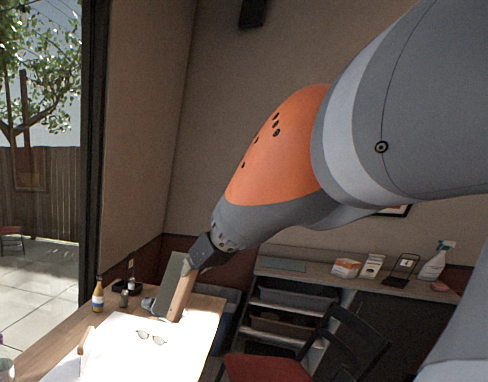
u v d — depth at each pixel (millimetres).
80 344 962
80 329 1280
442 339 98
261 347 2892
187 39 2236
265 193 401
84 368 1047
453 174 196
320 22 1969
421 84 185
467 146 181
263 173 388
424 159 200
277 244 2615
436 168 199
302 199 382
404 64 190
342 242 2399
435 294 1937
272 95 2226
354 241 2362
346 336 2247
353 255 2385
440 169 198
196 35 2282
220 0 2142
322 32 1983
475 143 178
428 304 1951
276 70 2160
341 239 2394
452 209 2047
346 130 232
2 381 851
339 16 1921
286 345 2927
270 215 420
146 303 1433
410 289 2009
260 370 1504
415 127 194
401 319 2050
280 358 1607
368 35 1899
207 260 561
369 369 1185
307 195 377
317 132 263
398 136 203
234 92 2319
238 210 447
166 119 2293
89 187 1693
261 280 2563
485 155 179
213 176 2623
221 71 2303
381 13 1840
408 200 240
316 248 2496
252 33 2137
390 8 1817
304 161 355
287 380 1437
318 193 373
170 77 2141
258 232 458
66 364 1066
